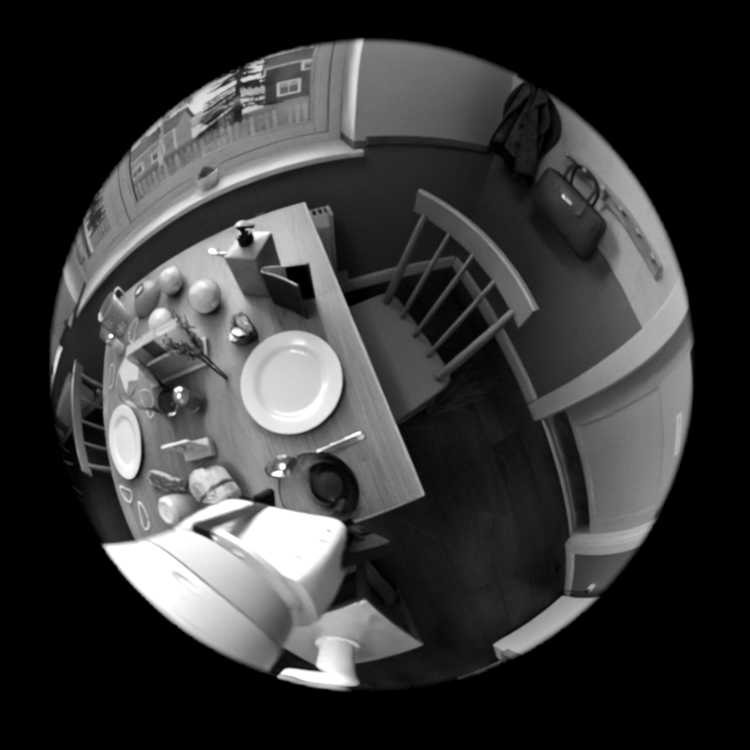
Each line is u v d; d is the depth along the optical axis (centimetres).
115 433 38.4
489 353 135.8
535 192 61.8
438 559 96.8
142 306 49.1
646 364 48.6
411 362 81.8
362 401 47.7
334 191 82.9
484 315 142.6
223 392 46.5
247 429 44.4
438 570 94.3
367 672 50.7
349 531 18.1
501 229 102.7
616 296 54.6
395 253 130.0
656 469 33.4
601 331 67.7
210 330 51.1
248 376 46.3
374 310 87.7
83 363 66.9
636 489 47.5
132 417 40.4
